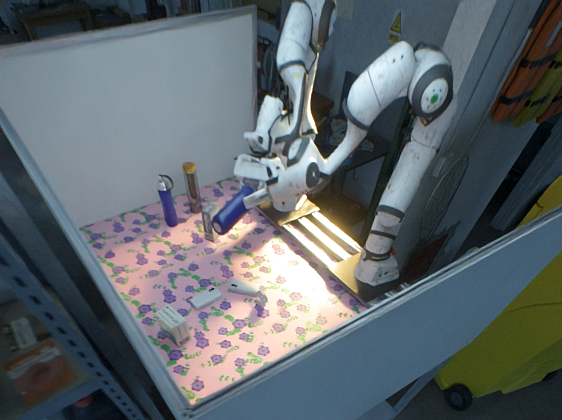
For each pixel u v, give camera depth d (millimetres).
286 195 1087
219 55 1464
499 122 1683
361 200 2901
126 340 2477
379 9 2036
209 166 1816
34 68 1188
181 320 1224
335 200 2431
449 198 1965
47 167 1423
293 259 1580
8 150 3846
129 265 1545
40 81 1221
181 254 1588
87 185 1558
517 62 1361
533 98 1570
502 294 948
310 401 672
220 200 1816
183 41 1361
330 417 902
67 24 4108
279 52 1123
